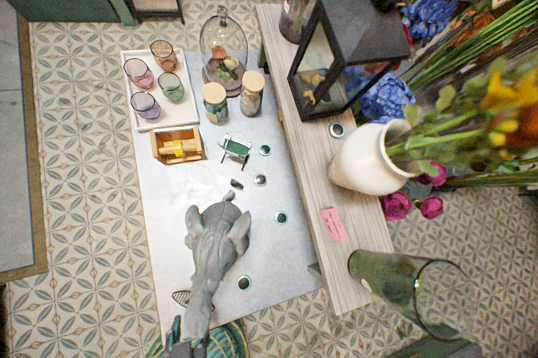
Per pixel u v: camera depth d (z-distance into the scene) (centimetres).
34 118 112.7
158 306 47.6
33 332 96.3
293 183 60.9
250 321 117.8
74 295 102.3
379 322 134.8
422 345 133.2
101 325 102.4
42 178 108.5
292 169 61.7
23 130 110.6
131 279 108.9
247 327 116.9
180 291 47.2
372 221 46.4
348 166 32.2
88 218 109.7
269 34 49.7
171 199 52.6
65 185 110.2
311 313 126.2
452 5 76.6
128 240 111.9
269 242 56.0
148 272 111.2
